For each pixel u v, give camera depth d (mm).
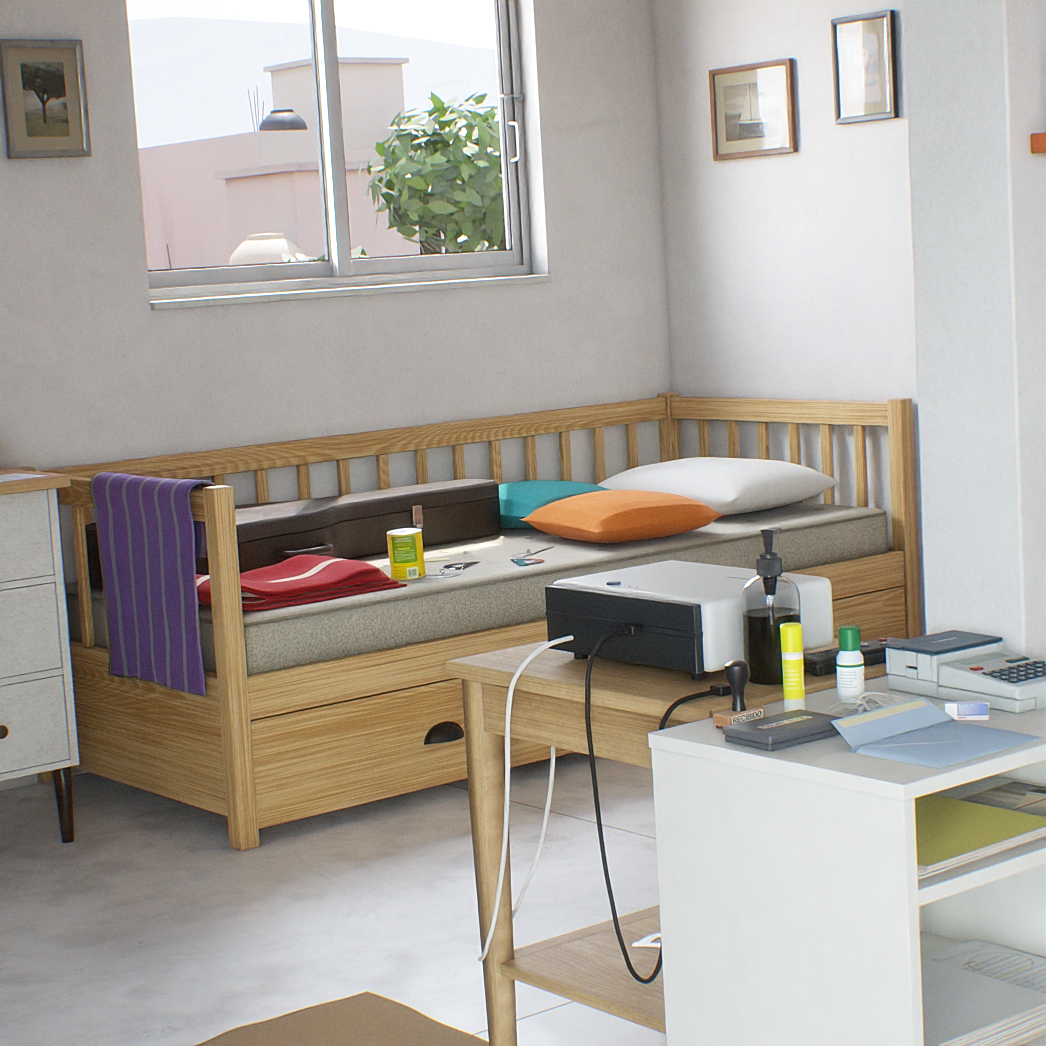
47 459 4998
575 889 3943
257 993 3482
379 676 4514
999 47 2460
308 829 4466
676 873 2366
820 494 5764
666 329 6146
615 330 6030
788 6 5642
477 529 5319
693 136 5975
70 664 4429
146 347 5138
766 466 5496
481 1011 3340
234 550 4274
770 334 5837
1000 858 2209
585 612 2751
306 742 4415
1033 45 2482
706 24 5884
